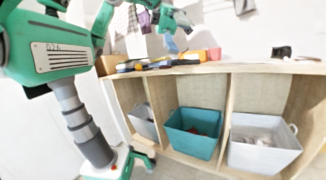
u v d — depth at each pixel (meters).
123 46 1.282
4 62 0.115
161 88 0.803
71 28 0.307
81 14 0.654
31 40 0.160
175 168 0.770
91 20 1.160
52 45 0.229
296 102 0.406
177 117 1.000
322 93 0.220
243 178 0.494
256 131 0.671
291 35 0.385
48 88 0.340
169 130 0.758
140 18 0.886
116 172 0.438
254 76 0.616
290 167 0.338
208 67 0.394
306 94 0.324
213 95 0.858
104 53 1.427
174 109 1.025
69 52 0.303
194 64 0.545
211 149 0.612
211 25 0.663
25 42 0.145
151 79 0.691
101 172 0.429
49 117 0.533
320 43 0.280
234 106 0.780
